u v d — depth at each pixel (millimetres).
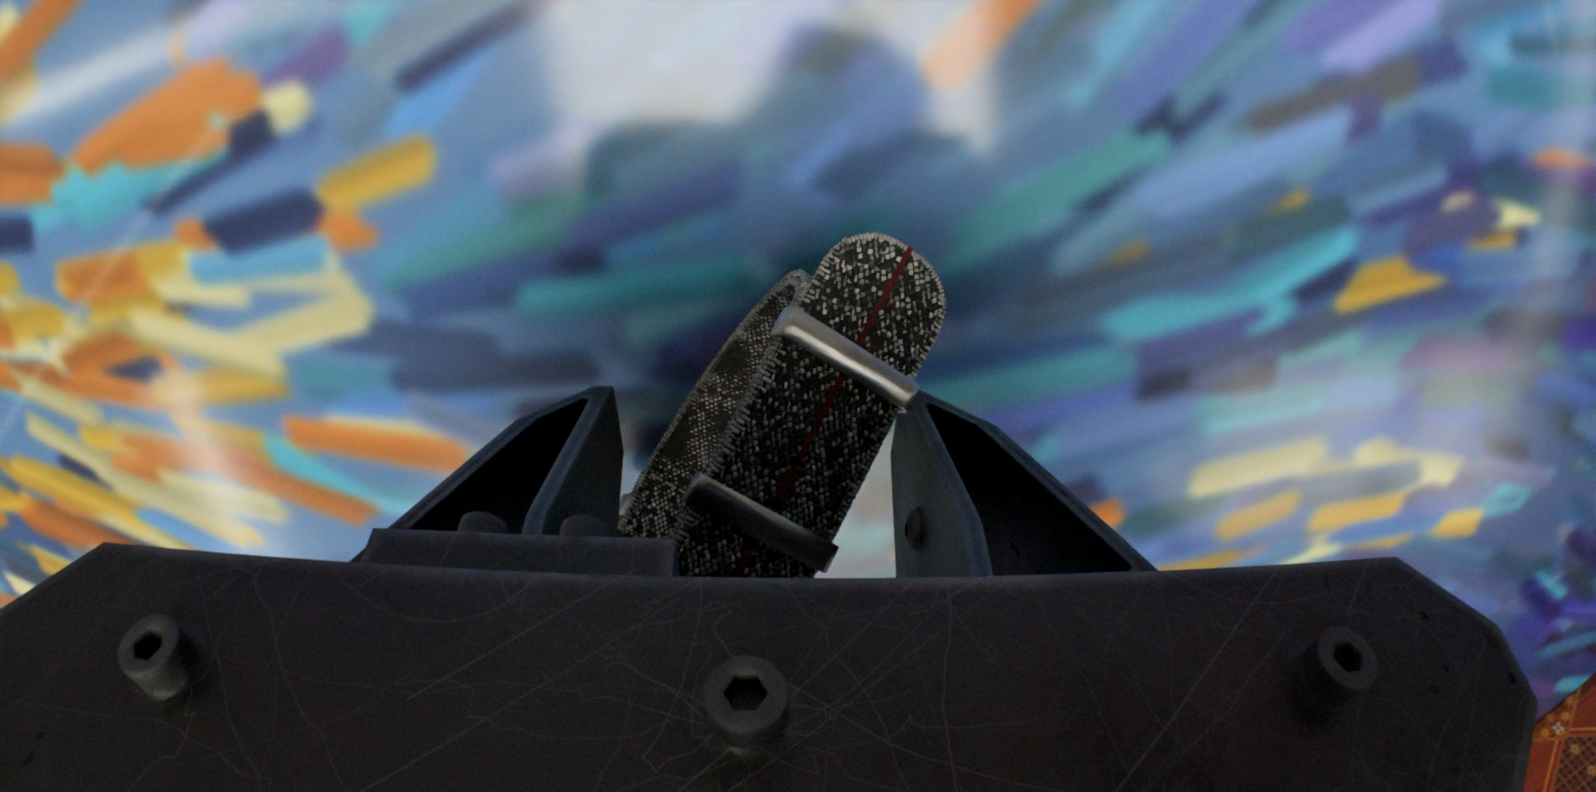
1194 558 170
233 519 164
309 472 157
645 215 131
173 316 138
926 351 111
